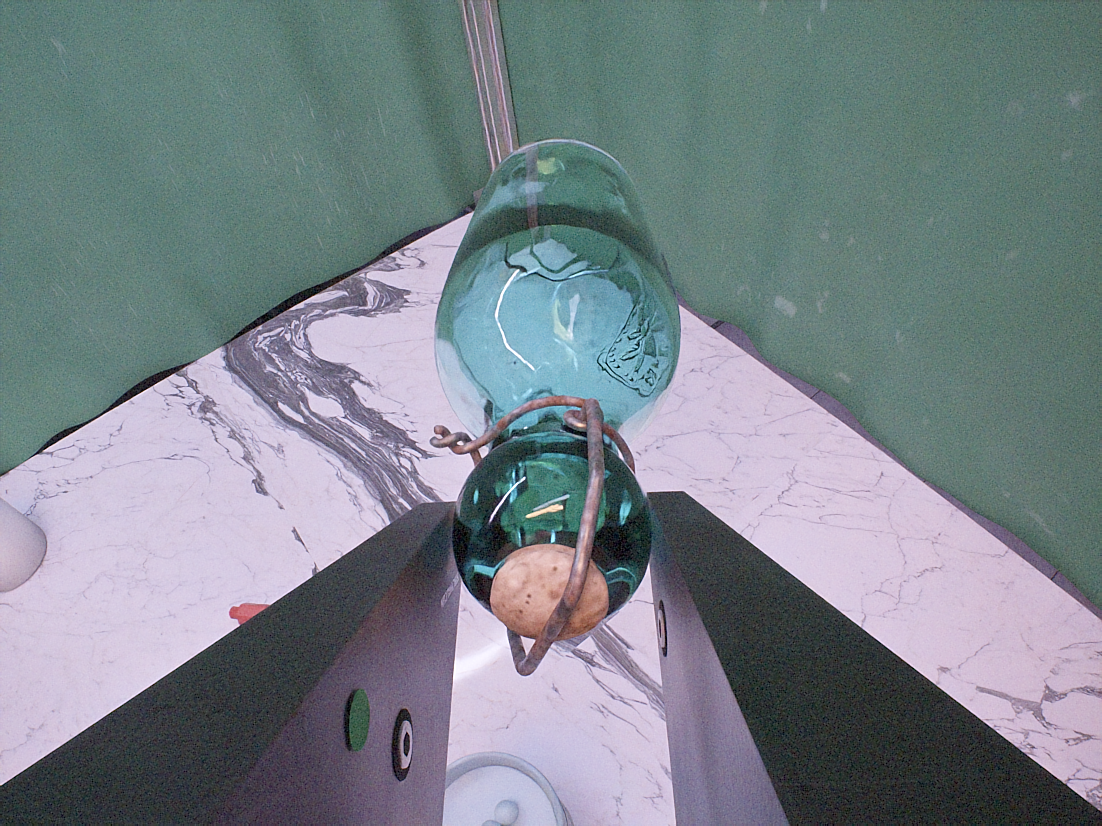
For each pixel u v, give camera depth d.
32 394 0.608
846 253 0.478
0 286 0.533
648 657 0.455
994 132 0.338
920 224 0.416
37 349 0.582
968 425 0.455
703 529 0.090
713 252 0.598
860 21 0.364
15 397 0.599
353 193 0.712
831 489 0.524
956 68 0.341
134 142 0.545
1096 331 0.342
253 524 0.557
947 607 0.451
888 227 0.438
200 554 0.542
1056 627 0.430
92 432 0.645
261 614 0.068
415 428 0.607
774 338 0.591
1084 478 0.401
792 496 0.524
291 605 0.070
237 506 0.570
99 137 0.519
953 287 0.412
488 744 0.427
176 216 0.607
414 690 0.081
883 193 0.425
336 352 0.682
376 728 0.066
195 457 0.610
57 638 0.500
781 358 0.599
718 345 0.635
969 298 0.405
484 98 0.707
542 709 0.439
